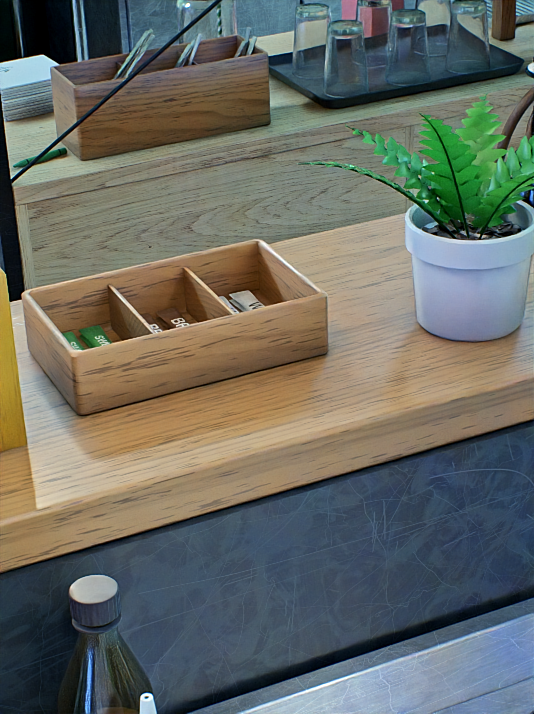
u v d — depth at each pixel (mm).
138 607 1089
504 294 1193
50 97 2467
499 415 1165
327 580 1153
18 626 1053
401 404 1132
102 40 4309
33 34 4756
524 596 1248
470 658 1214
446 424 1147
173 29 4194
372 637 1196
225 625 1129
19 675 1070
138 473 1064
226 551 1102
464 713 1218
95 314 1234
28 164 2212
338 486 1121
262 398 1147
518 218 1232
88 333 1221
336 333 1233
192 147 2317
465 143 1242
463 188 1184
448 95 2475
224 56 2425
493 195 1159
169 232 2342
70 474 1066
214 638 1130
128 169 2269
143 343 1129
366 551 1158
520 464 1187
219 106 2339
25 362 1210
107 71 2354
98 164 2271
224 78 2324
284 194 2399
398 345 1211
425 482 1154
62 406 1148
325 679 1166
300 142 2371
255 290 1288
